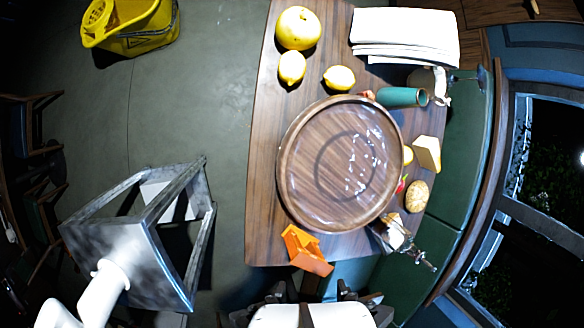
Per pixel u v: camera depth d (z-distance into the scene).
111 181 0.925
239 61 0.966
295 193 0.365
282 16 0.262
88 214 0.400
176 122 0.969
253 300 1.448
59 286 0.834
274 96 0.359
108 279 0.275
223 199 1.153
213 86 0.971
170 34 0.732
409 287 0.739
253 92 1.034
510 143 0.451
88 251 0.293
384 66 0.392
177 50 0.854
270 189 0.406
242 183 1.156
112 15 0.412
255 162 0.384
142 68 0.820
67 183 0.779
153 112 0.915
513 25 0.217
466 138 0.553
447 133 0.641
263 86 0.349
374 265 0.998
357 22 0.319
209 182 1.106
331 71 0.329
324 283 0.963
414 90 0.300
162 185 0.805
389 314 0.117
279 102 0.364
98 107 0.780
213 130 1.036
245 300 1.430
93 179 0.874
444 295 0.660
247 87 1.018
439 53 0.236
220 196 1.144
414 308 0.674
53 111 0.606
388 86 0.408
